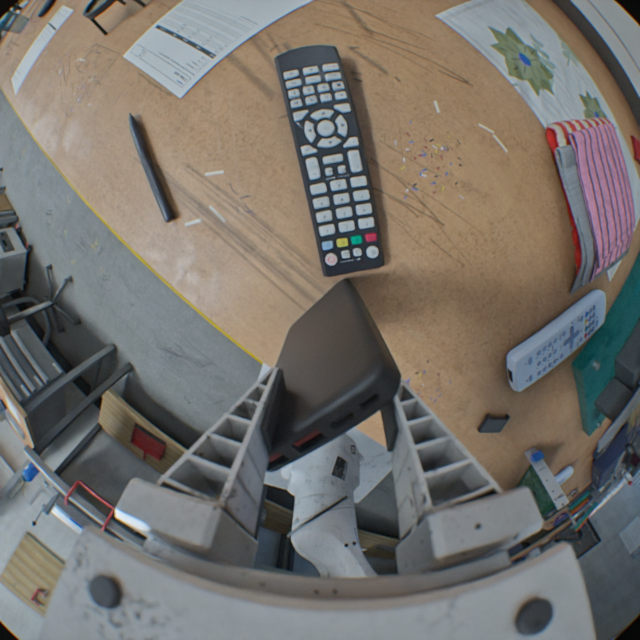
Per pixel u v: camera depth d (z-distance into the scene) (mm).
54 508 413
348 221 166
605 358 191
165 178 169
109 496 958
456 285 196
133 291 1099
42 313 1136
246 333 220
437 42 109
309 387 86
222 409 1348
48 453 787
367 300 204
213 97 142
